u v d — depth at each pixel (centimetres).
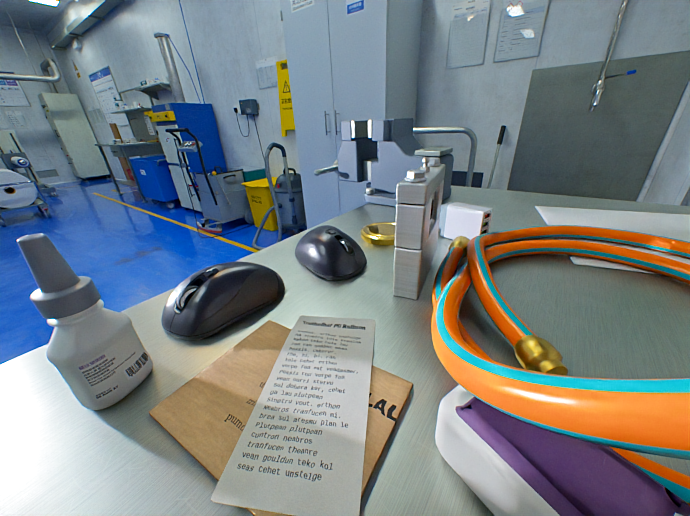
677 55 119.8
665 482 10.6
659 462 12.5
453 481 12.2
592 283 25.8
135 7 346.7
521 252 30.6
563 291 24.9
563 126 150.5
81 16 407.1
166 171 364.6
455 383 16.7
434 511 11.3
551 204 48.8
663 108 127.6
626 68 129.6
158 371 18.5
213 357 19.4
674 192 108.4
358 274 29.2
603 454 9.5
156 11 324.8
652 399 6.2
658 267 26.1
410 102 184.8
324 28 165.3
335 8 156.9
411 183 20.5
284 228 258.9
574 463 9.3
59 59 578.5
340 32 160.5
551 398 7.8
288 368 17.7
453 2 159.5
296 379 16.9
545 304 23.3
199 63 314.8
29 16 489.9
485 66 162.1
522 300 23.9
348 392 15.9
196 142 246.5
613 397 6.7
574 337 19.7
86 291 14.4
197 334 20.8
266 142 299.1
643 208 44.8
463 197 55.6
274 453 13.2
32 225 340.5
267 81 264.6
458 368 11.7
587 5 130.5
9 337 150.9
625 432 6.4
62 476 13.0
